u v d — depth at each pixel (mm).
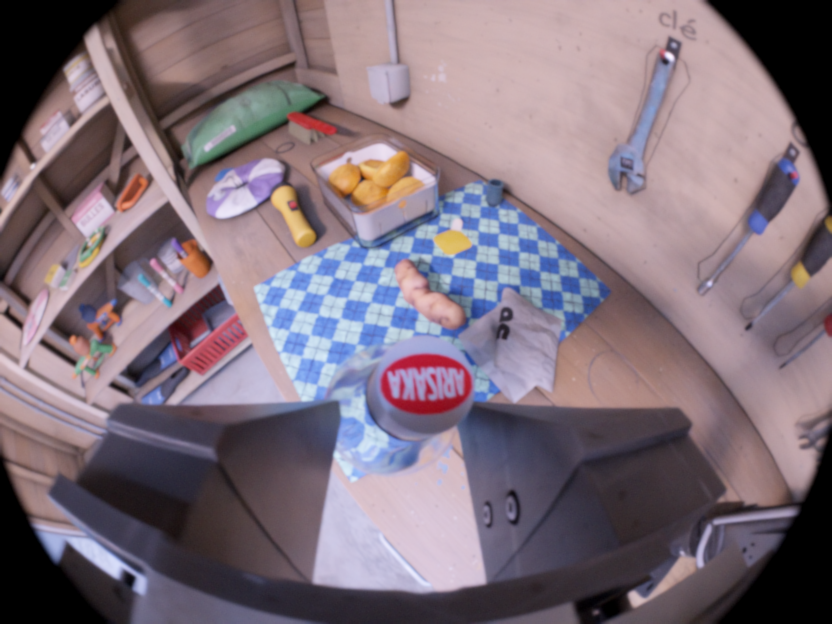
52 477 695
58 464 807
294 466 65
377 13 439
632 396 360
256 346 436
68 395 635
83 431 991
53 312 484
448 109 531
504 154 508
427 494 328
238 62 730
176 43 509
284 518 54
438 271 474
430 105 559
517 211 534
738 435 292
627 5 156
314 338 431
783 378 215
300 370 408
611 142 327
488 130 496
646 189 326
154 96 598
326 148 697
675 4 106
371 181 525
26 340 430
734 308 280
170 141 767
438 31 394
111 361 820
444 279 466
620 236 415
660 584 203
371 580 889
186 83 654
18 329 497
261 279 498
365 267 487
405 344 97
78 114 398
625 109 274
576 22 228
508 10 279
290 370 409
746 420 300
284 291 475
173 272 999
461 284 460
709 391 342
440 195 570
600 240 455
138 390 1168
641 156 276
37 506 446
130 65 425
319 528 79
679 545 197
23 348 432
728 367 324
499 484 67
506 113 438
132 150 644
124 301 998
